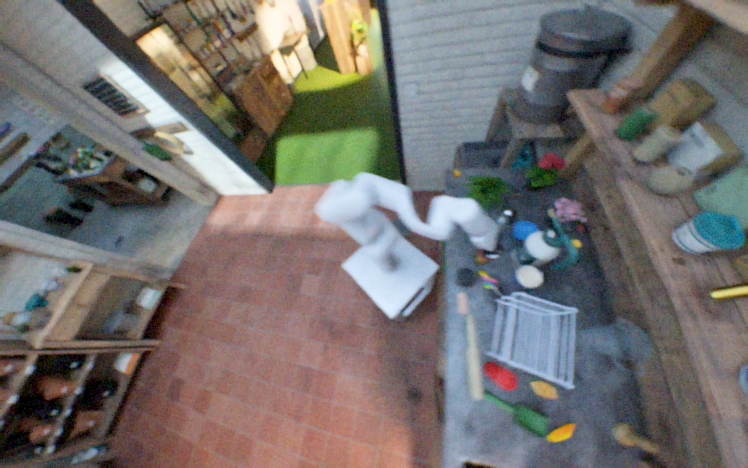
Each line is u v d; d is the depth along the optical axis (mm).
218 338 1881
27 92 1272
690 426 419
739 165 384
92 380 1589
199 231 2677
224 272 2246
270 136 3383
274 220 2469
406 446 1261
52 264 1458
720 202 370
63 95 1436
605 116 590
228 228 2578
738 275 335
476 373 644
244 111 2879
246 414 1524
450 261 900
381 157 2638
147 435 1568
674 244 389
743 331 297
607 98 572
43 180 3184
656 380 518
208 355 1816
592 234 806
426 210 2094
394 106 1361
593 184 809
